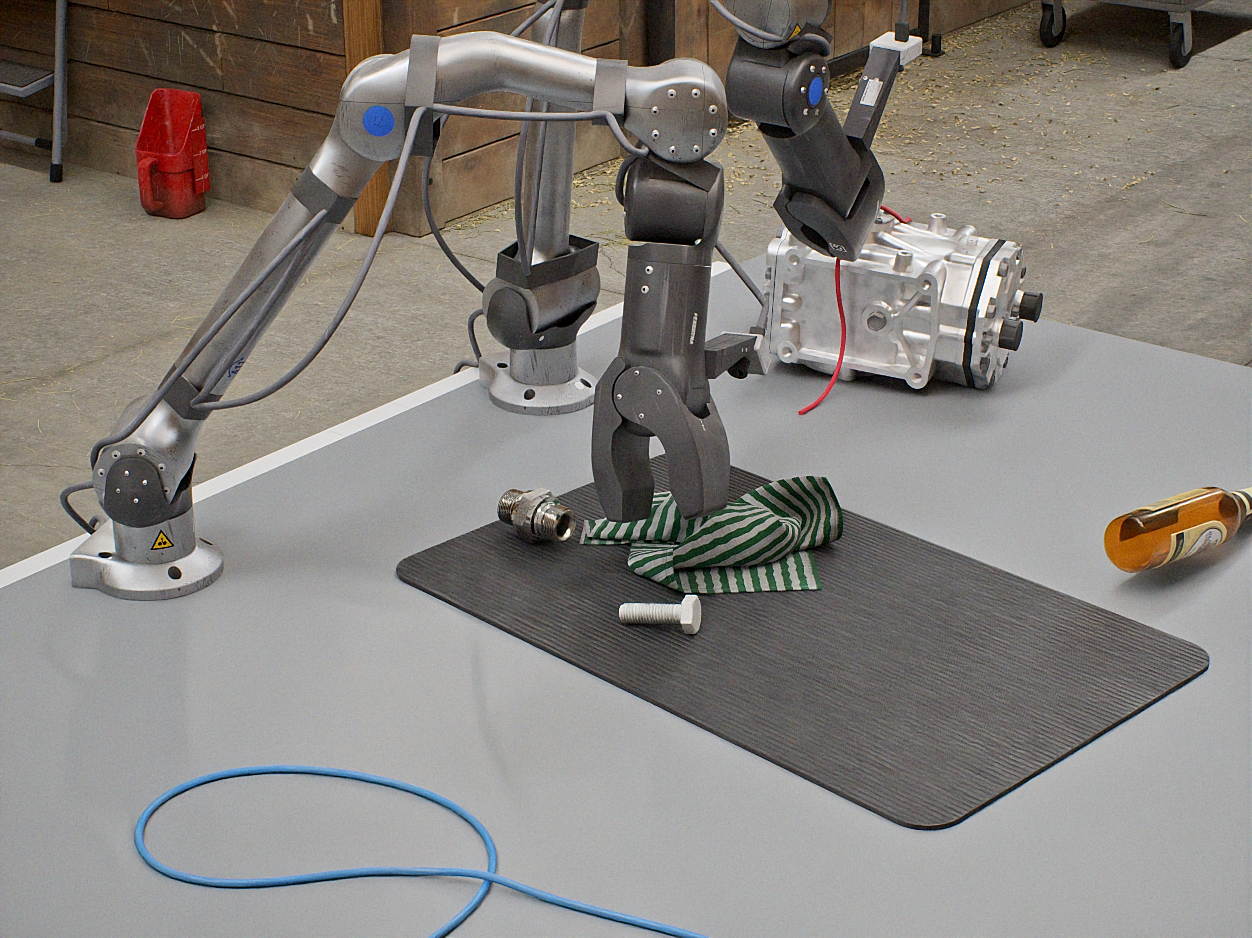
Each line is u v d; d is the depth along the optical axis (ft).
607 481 5.911
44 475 13.424
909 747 5.467
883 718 5.590
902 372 7.441
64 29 18.341
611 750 5.490
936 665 5.826
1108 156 19.094
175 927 4.854
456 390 7.548
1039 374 7.637
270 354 15.152
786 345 7.553
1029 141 19.509
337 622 6.088
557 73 5.748
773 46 6.501
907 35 7.003
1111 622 6.028
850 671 5.802
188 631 6.049
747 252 16.948
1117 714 5.599
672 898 4.936
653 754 5.472
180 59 17.942
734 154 19.226
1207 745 5.490
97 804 5.291
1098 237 17.200
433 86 5.694
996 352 7.458
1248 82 21.196
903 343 7.416
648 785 5.347
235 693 5.751
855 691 5.710
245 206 18.038
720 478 5.963
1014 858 5.064
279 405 14.360
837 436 7.182
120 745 5.527
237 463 13.559
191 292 16.252
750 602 6.146
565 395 7.372
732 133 19.797
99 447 6.063
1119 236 17.217
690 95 5.714
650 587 6.229
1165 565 6.356
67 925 4.864
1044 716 5.593
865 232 7.200
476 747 5.507
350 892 4.965
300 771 5.399
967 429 7.225
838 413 7.349
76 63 18.712
